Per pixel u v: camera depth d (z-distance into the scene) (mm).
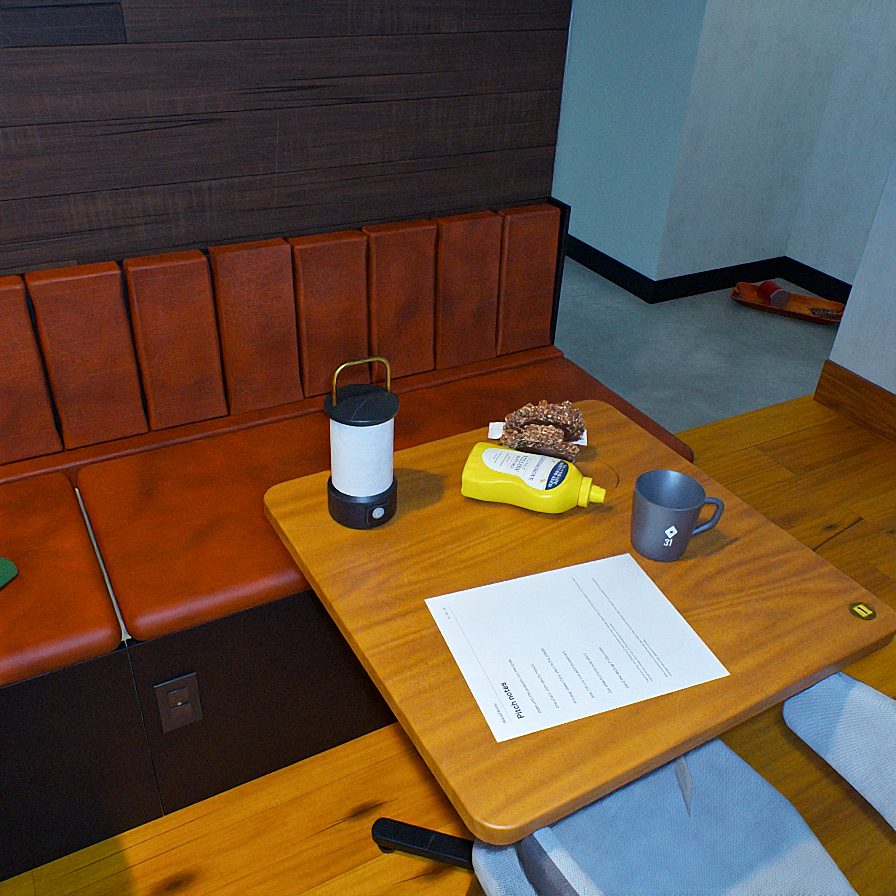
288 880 1513
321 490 1209
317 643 1569
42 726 1361
